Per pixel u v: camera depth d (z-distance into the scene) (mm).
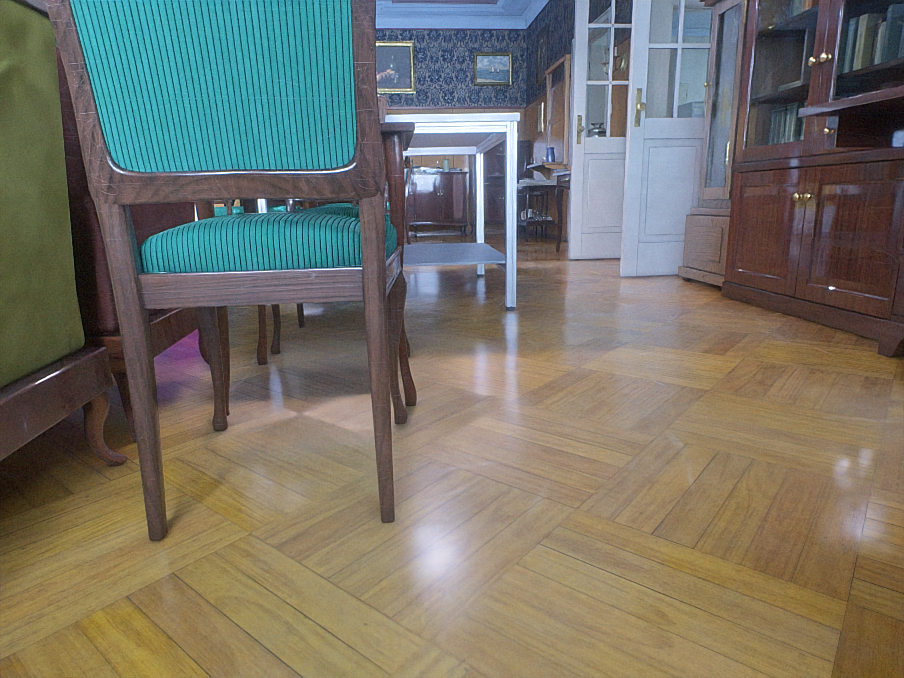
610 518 961
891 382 1603
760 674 643
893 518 941
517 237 7505
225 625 737
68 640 718
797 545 876
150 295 869
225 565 860
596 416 1406
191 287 872
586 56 4471
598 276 3842
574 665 661
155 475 909
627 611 745
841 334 2148
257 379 1765
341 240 903
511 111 8576
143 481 907
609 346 2055
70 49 741
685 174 3640
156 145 786
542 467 1147
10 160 900
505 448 1238
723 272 3109
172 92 762
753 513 966
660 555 859
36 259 977
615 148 4658
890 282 1989
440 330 2368
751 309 2644
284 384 1711
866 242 2075
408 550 886
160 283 866
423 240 7629
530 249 5947
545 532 925
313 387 1677
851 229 2140
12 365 924
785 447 1211
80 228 1204
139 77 754
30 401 915
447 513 988
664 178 3633
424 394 1594
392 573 832
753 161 2705
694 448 1217
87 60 747
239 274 875
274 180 820
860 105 1472
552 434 1306
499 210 8461
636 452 1204
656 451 1207
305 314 2773
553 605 759
